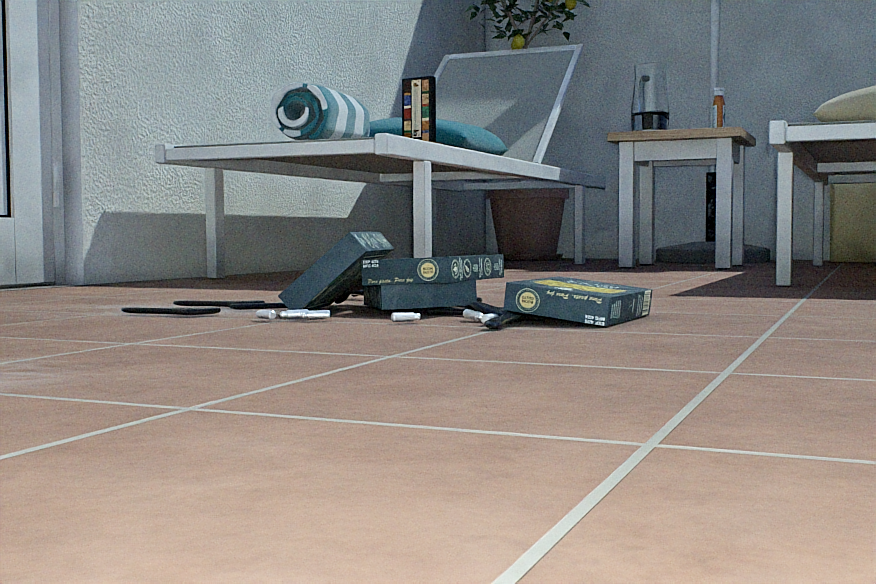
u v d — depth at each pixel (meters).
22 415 0.638
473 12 4.138
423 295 1.406
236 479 0.470
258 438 0.564
